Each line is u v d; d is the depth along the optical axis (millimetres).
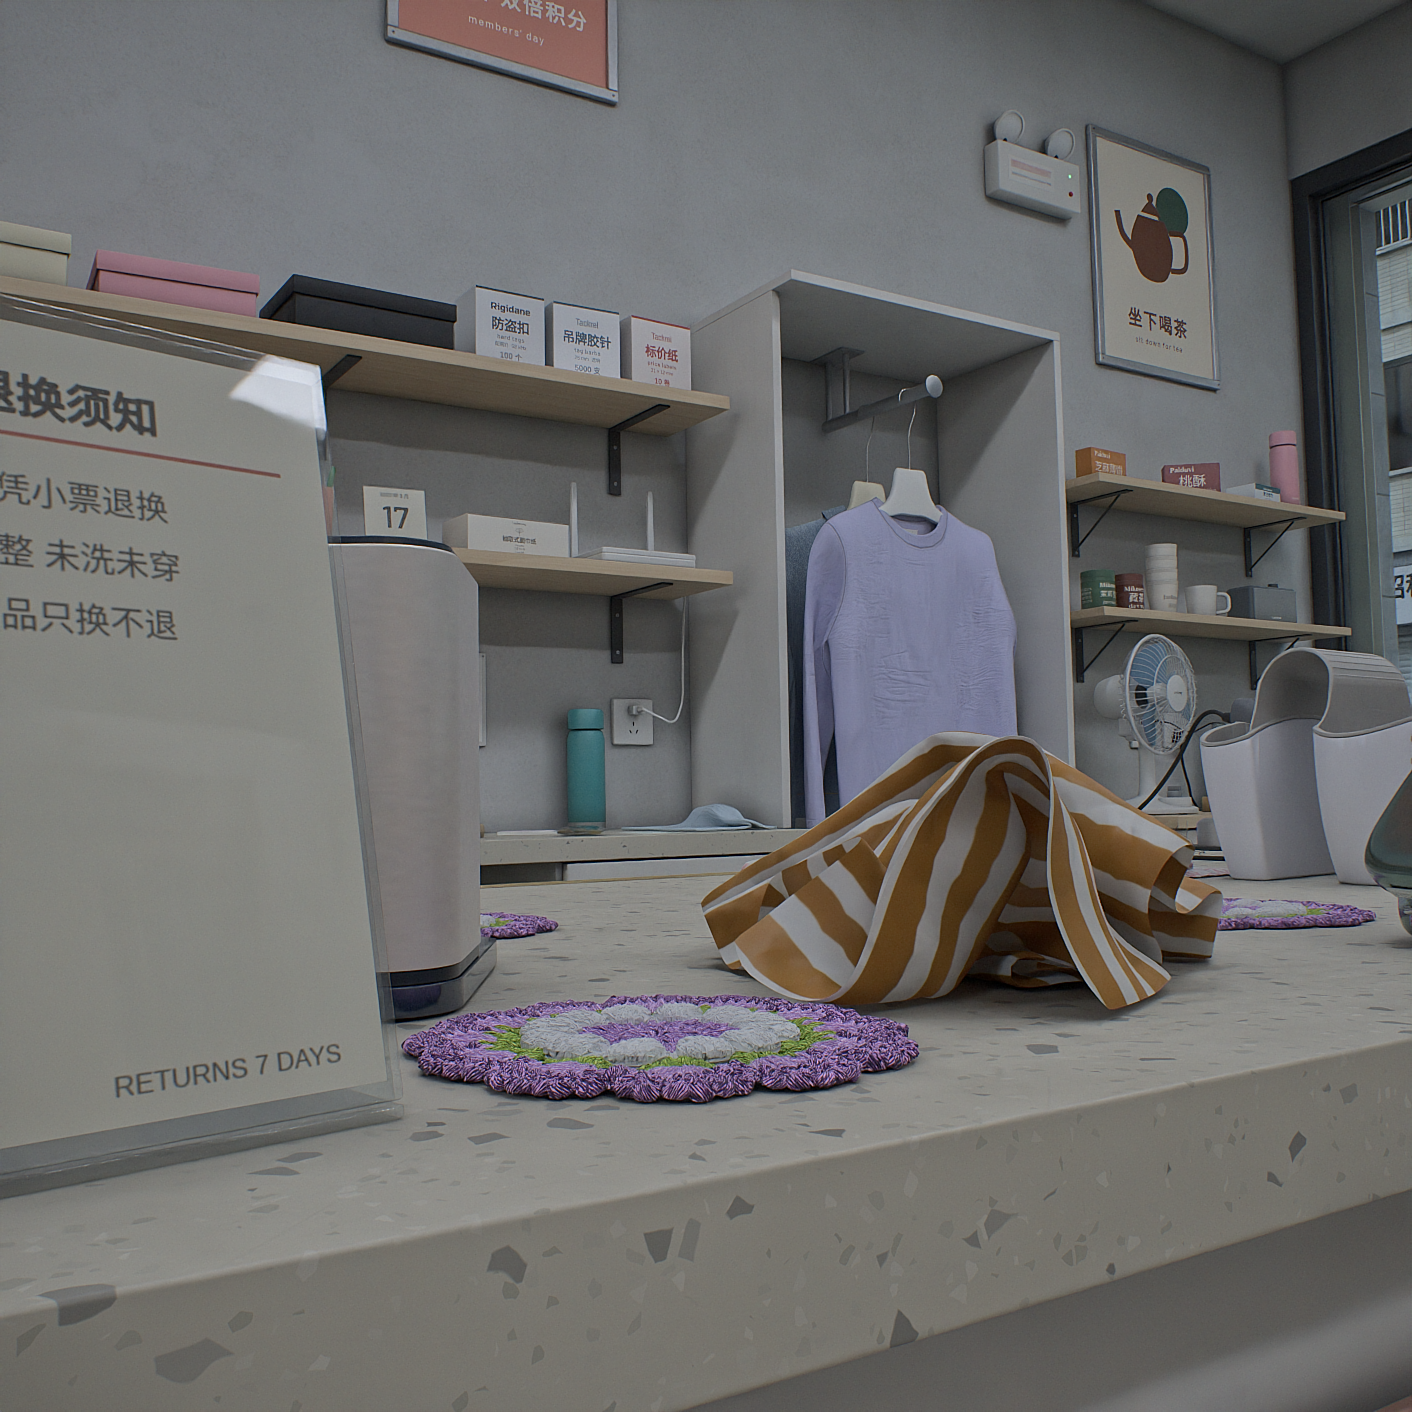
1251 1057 307
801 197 2871
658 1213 214
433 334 2190
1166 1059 307
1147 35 3525
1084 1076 291
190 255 2189
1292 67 3810
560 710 2491
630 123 2655
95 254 1950
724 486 2551
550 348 2391
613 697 2551
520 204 2514
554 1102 275
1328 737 817
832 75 2940
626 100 2653
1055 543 2716
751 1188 224
